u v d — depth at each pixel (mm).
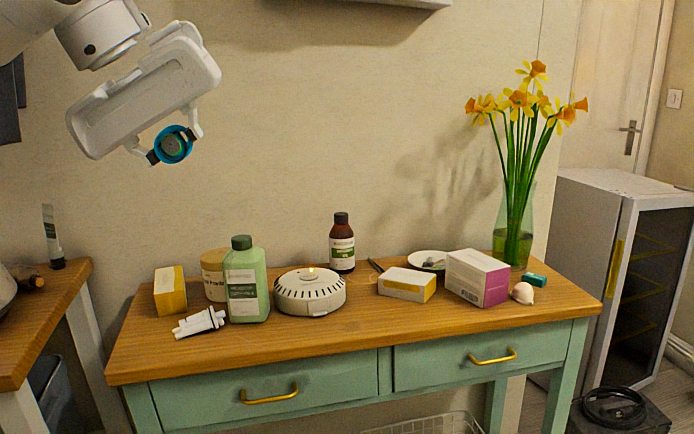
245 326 710
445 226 1087
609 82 1995
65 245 719
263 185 862
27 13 282
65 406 729
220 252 772
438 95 939
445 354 828
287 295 741
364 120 896
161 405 626
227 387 666
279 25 741
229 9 688
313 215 937
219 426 693
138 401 606
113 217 746
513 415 1479
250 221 881
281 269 920
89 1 354
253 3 702
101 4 366
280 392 713
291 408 734
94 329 769
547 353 940
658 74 2065
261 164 843
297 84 806
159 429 640
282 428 1124
